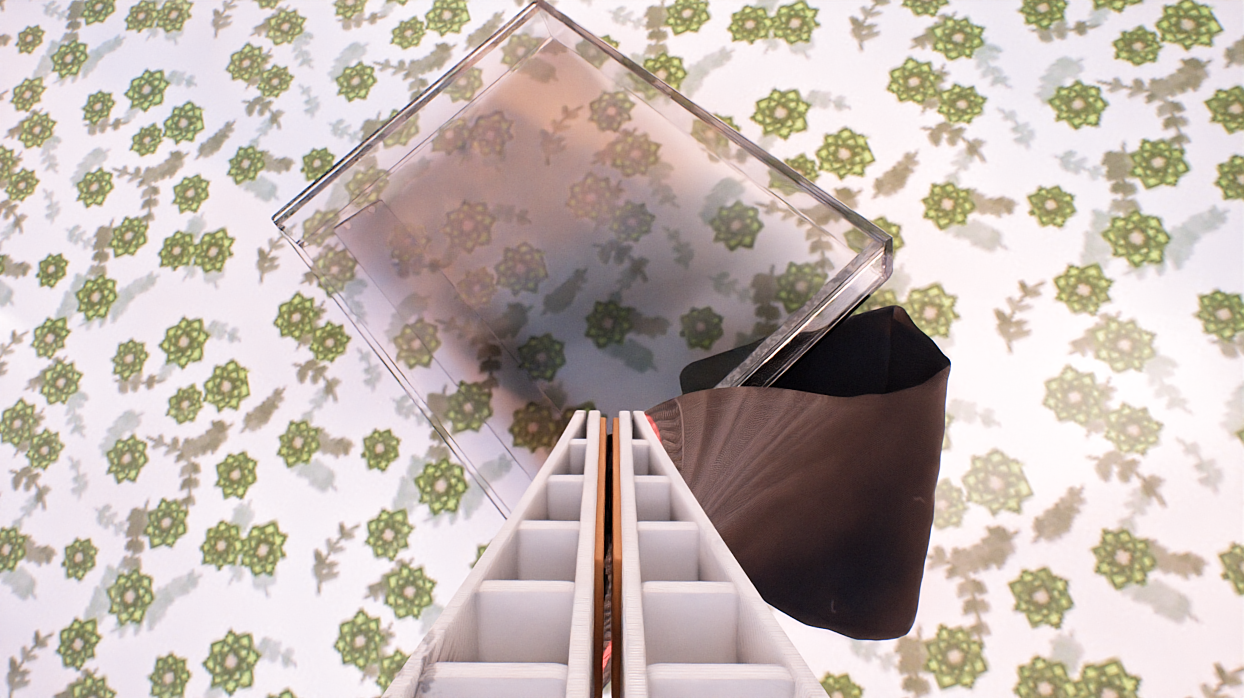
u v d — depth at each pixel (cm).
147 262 38.0
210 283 37.1
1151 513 27.7
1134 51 32.0
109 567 34.2
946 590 28.2
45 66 42.5
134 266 38.1
